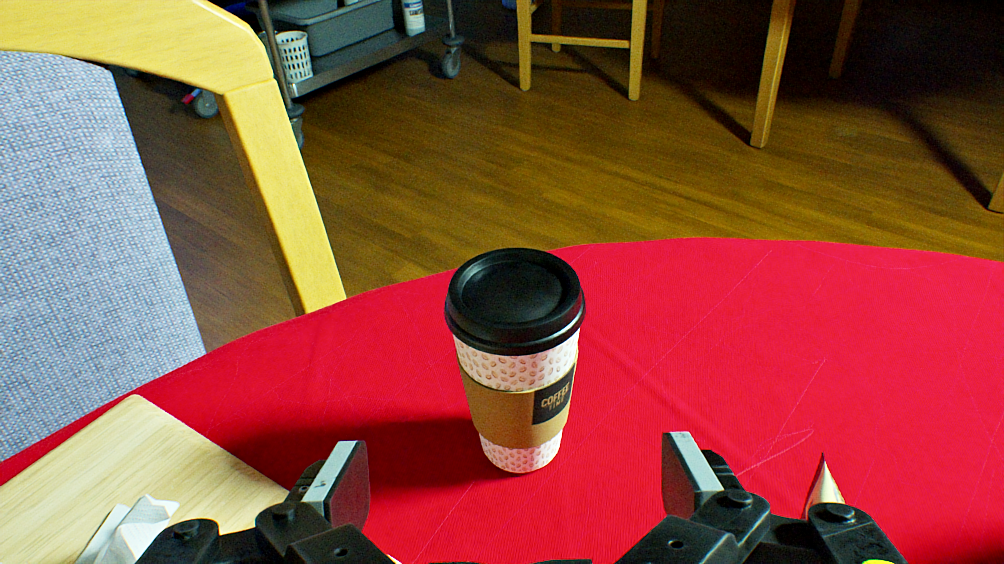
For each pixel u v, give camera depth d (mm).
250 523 339
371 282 1760
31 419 487
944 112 2327
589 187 2070
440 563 135
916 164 2075
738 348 433
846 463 363
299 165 553
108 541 297
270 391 424
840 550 131
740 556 135
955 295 461
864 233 1816
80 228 472
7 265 453
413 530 345
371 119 2521
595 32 3116
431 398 413
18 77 438
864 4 3214
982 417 382
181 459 372
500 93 2644
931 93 2446
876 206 1911
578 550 332
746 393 404
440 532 343
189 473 365
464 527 345
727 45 2908
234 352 453
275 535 144
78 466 372
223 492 354
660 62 2802
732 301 468
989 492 346
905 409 389
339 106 2625
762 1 3328
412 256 1840
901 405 391
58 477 367
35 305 468
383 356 443
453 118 2492
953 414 385
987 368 410
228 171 2264
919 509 340
